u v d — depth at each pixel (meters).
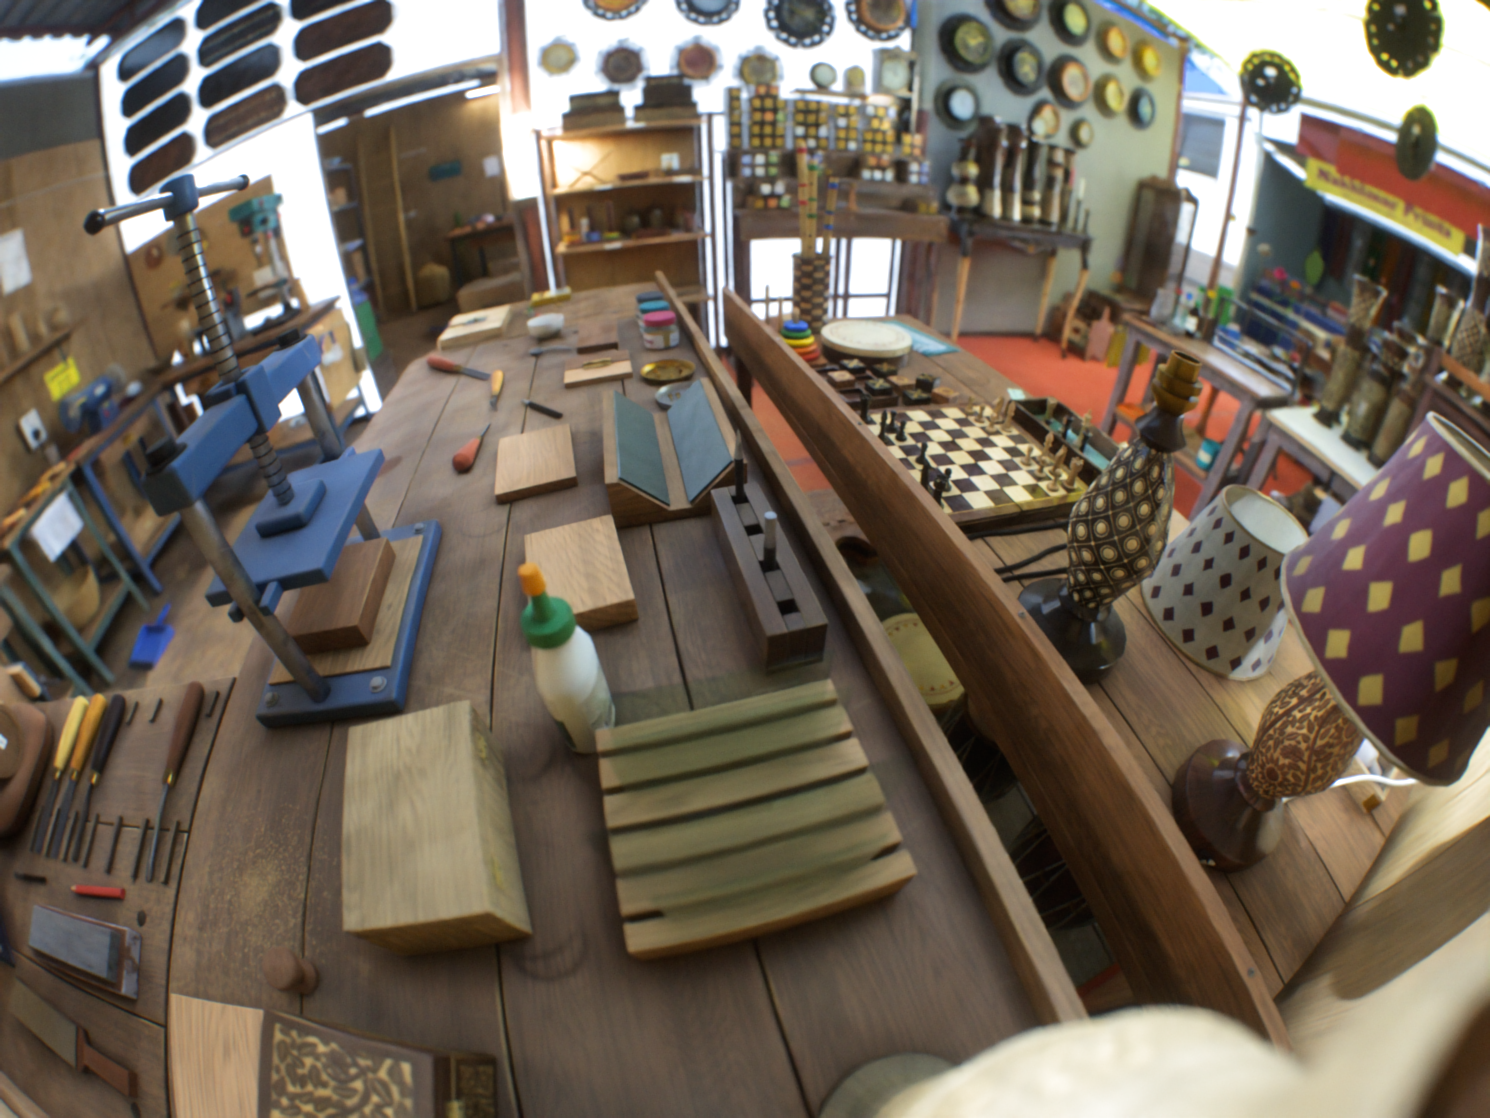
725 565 0.537
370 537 0.533
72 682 0.945
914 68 2.112
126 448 1.377
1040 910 0.601
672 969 0.263
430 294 4.680
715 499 0.536
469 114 3.889
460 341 1.120
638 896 0.264
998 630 0.435
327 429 0.446
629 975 0.258
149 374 1.812
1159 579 0.531
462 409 0.846
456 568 0.537
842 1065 0.214
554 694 0.327
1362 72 0.894
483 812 0.283
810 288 1.144
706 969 0.263
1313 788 0.228
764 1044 0.227
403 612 0.460
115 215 0.131
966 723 0.775
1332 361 1.864
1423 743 0.121
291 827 0.300
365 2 1.243
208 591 0.307
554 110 2.005
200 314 0.247
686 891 0.268
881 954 0.267
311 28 1.216
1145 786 0.285
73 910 0.159
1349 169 1.746
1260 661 0.432
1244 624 0.426
